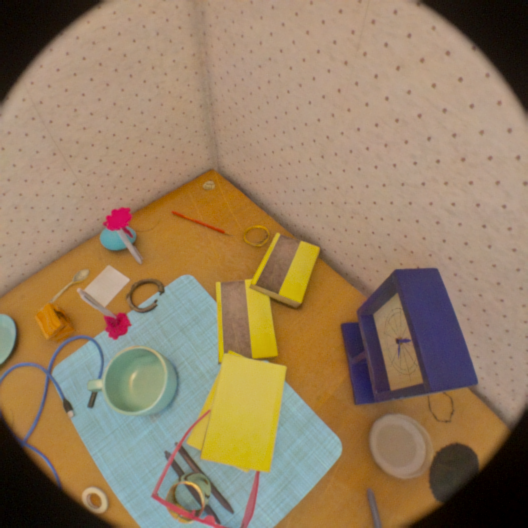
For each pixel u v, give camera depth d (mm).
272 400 414
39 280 559
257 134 556
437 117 283
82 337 492
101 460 388
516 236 283
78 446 397
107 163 543
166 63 485
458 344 285
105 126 488
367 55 299
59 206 524
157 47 452
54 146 442
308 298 561
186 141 651
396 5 234
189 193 711
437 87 263
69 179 504
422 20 226
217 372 475
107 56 404
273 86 444
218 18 431
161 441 411
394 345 381
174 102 557
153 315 527
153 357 468
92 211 592
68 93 401
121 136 526
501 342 376
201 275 581
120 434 412
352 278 598
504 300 339
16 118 361
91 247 611
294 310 545
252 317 515
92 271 577
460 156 288
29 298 535
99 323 515
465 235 339
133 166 594
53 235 555
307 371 483
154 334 507
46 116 399
